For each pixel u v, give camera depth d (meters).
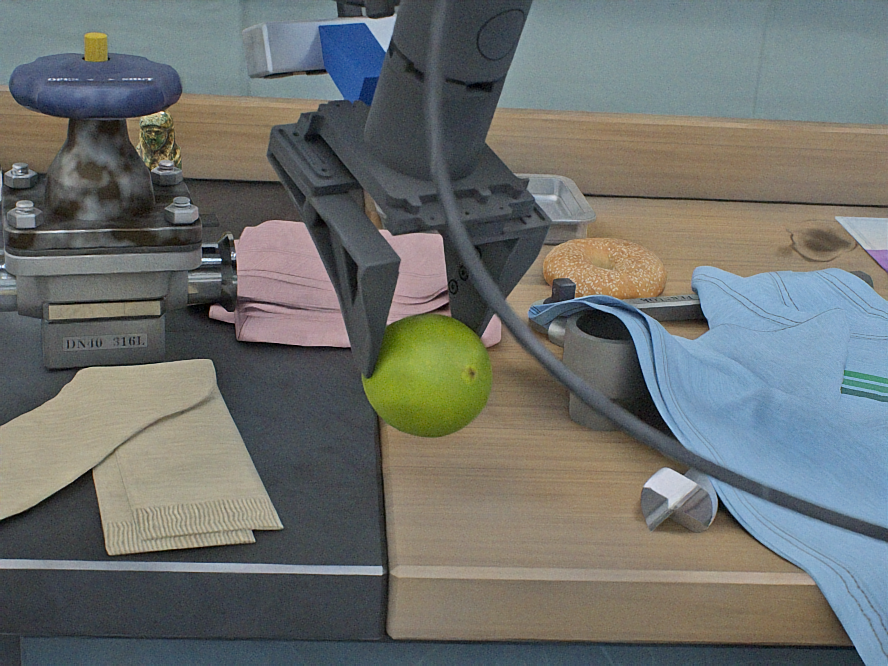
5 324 1.000
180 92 0.902
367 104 0.775
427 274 1.081
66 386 0.901
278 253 1.105
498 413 0.921
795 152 1.339
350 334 0.768
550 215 1.204
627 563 0.768
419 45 0.690
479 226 0.734
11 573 0.736
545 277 1.122
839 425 0.865
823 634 0.780
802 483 0.855
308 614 0.755
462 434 0.892
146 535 0.756
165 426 0.863
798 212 1.338
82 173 0.894
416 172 0.726
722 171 1.341
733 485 0.515
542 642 0.814
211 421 0.876
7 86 1.290
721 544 0.792
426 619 0.761
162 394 0.895
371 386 0.770
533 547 0.777
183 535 0.761
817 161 1.343
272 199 1.280
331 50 0.778
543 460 0.868
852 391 0.978
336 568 0.749
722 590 0.766
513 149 1.321
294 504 0.803
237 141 1.302
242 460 0.837
